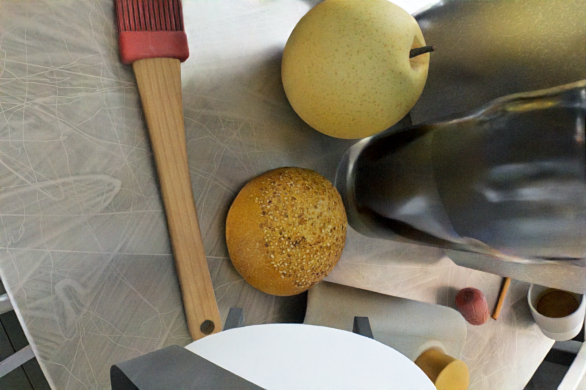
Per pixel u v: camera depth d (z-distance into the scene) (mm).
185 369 66
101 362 172
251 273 200
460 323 310
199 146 207
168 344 192
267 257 195
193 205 195
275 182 205
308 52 193
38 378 817
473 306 316
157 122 185
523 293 418
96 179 176
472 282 353
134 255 185
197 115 207
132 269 184
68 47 169
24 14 156
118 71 183
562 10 181
